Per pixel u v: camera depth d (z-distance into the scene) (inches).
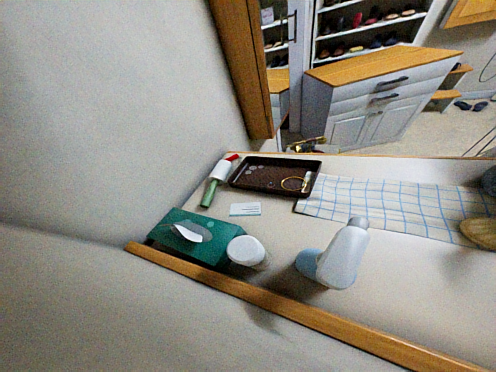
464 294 9.97
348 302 10.94
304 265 9.21
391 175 16.73
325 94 50.25
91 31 10.63
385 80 44.79
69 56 10.05
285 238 14.86
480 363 8.24
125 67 12.67
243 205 18.49
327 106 51.32
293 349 5.24
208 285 11.30
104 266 7.60
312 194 16.89
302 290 11.97
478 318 9.22
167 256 13.49
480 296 9.76
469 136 58.24
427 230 12.64
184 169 20.43
